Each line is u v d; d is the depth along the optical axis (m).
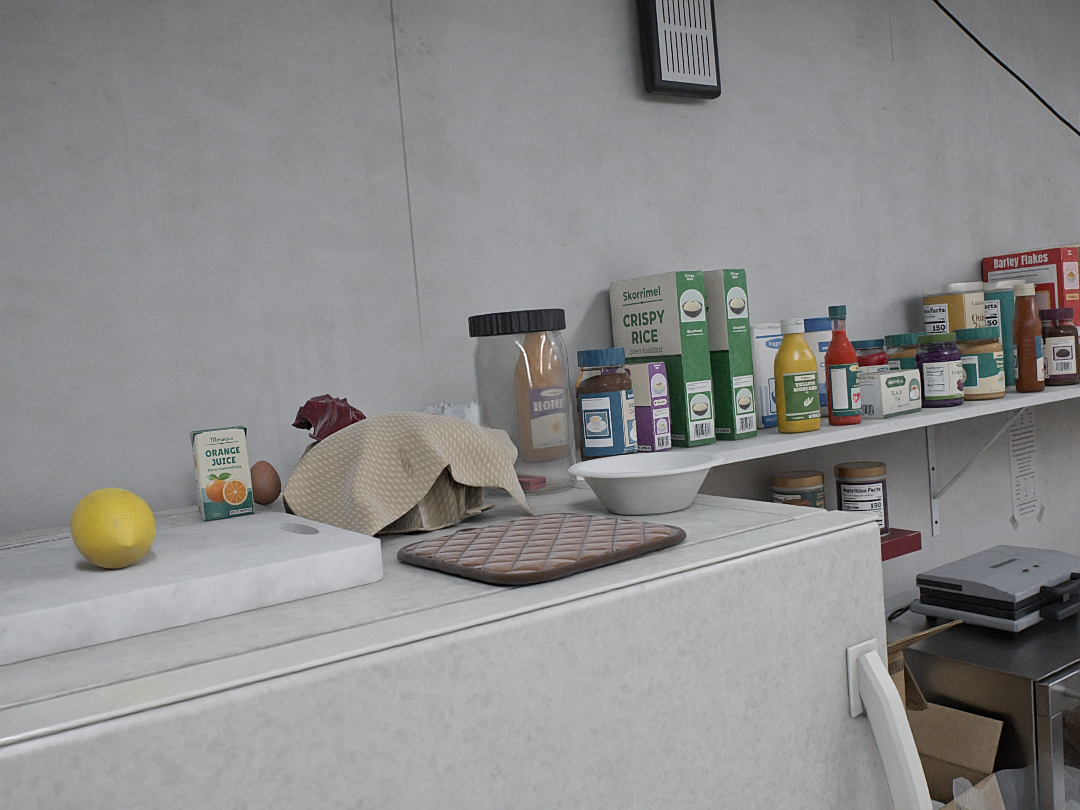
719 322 1.530
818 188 1.951
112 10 1.224
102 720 0.473
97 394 1.217
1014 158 2.343
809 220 1.936
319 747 0.530
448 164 1.491
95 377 1.216
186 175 1.276
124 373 1.235
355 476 0.876
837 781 0.765
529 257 1.572
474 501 0.983
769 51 1.875
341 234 1.396
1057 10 2.459
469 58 1.511
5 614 0.575
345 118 1.399
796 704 0.739
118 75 1.229
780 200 1.891
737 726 0.704
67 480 1.198
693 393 1.490
